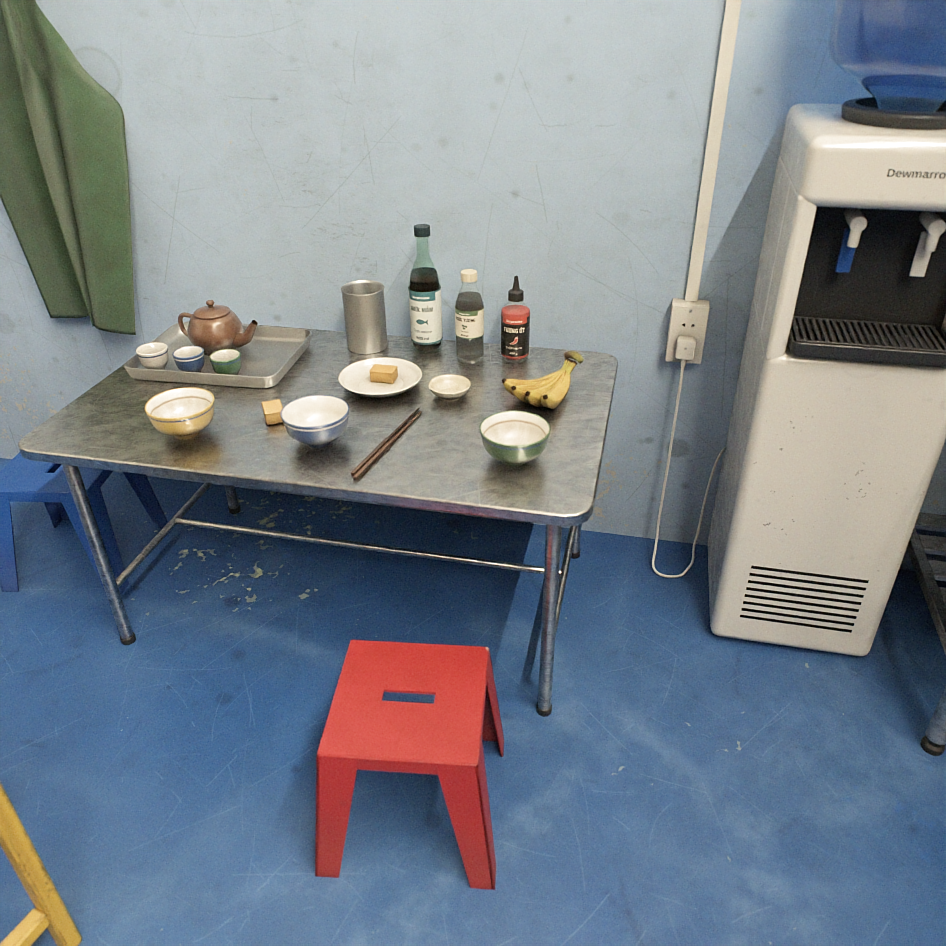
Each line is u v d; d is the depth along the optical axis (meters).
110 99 1.650
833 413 1.334
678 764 1.407
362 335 1.656
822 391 1.318
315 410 1.400
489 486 1.254
